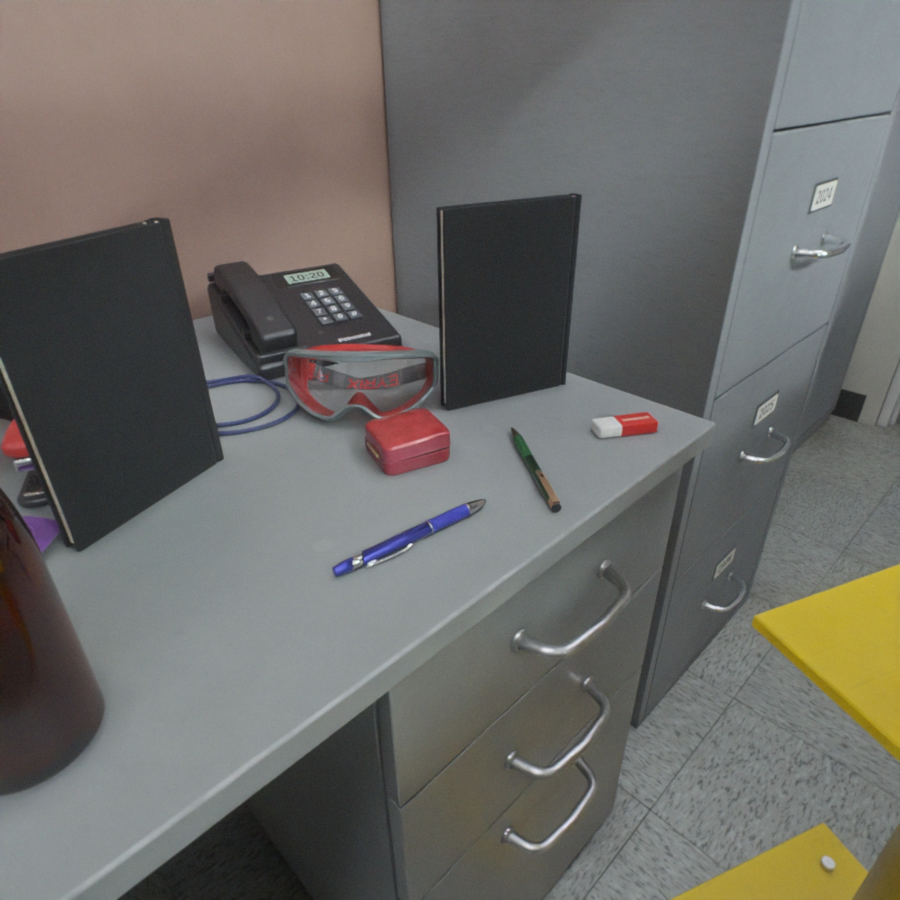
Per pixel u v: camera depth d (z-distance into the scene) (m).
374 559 0.461
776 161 0.708
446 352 0.638
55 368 0.431
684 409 0.849
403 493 0.541
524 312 0.656
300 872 0.899
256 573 0.456
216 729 0.347
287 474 0.570
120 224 0.833
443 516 0.494
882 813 1.025
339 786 0.598
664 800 1.048
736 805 1.039
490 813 0.643
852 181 0.914
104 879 0.287
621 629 0.723
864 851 0.975
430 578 0.449
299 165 0.978
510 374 0.685
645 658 1.077
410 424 0.579
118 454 0.490
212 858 0.980
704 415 0.833
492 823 0.661
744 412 0.945
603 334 0.898
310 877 0.860
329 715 0.362
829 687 0.453
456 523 0.504
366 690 0.378
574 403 0.683
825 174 0.829
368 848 0.605
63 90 0.741
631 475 0.560
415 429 0.571
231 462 0.589
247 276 0.799
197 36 0.818
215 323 0.867
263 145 0.928
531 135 0.864
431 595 0.435
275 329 0.736
